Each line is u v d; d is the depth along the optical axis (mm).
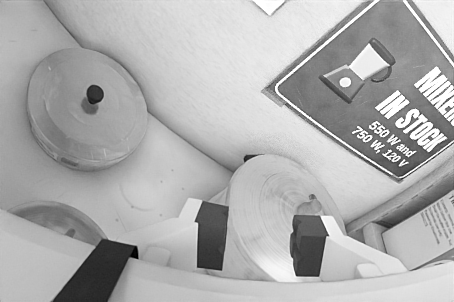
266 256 244
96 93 248
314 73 440
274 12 397
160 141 371
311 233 66
